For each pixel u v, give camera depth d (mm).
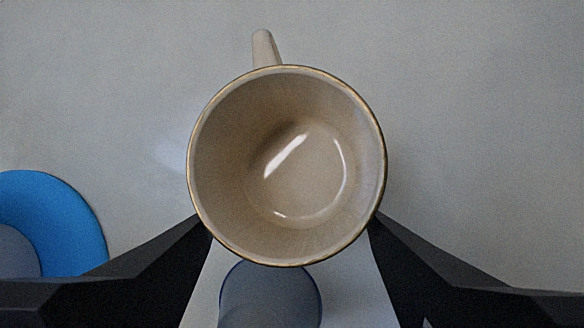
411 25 171
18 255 176
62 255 185
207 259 185
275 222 166
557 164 154
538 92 158
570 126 154
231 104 115
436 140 165
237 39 189
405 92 169
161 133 195
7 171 207
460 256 160
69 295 52
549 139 156
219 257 184
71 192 198
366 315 167
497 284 68
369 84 173
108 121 202
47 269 187
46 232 188
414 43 170
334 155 167
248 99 121
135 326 72
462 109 164
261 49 111
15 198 194
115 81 203
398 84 170
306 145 170
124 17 204
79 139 206
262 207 171
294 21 183
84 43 209
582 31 155
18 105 216
